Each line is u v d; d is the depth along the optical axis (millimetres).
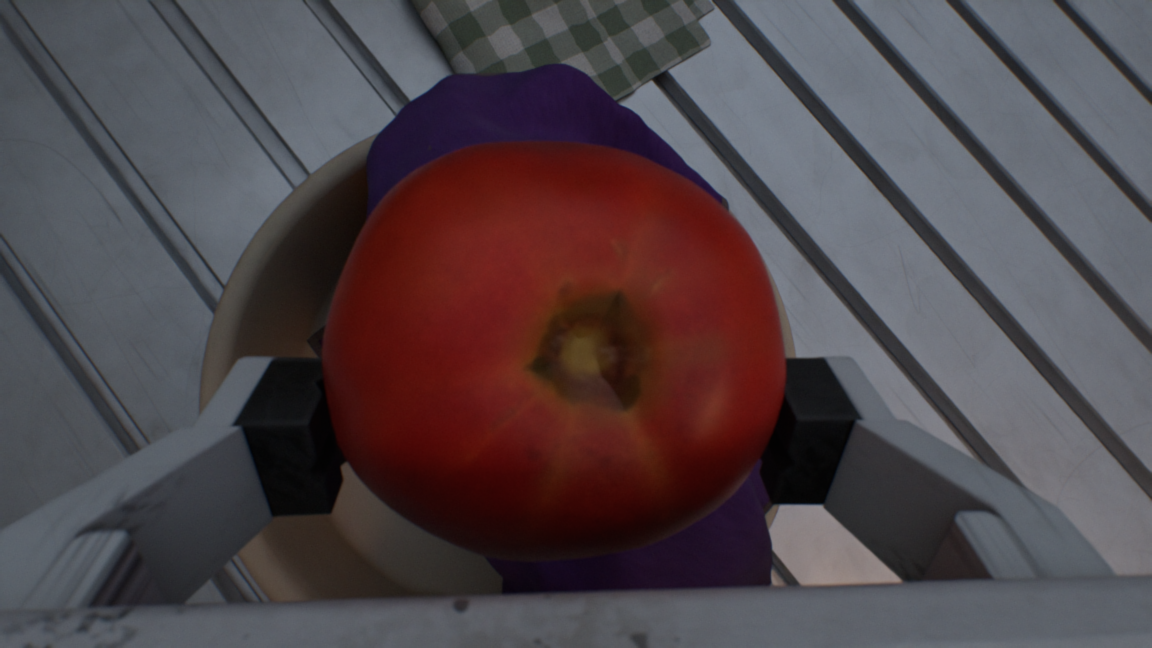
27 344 267
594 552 80
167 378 271
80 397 265
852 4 362
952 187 343
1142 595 56
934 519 80
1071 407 337
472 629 50
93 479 71
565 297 72
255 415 82
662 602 53
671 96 346
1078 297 338
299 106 305
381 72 318
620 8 336
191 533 78
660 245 75
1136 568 309
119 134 291
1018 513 72
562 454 71
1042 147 356
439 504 74
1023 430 317
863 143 341
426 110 218
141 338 273
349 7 319
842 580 290
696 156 327
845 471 91
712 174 326
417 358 68
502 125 221
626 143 242
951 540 72
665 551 171
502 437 70
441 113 213
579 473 72
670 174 86
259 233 222
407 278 70
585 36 325
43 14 298
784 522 292
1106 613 54
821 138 339
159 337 274
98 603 59
